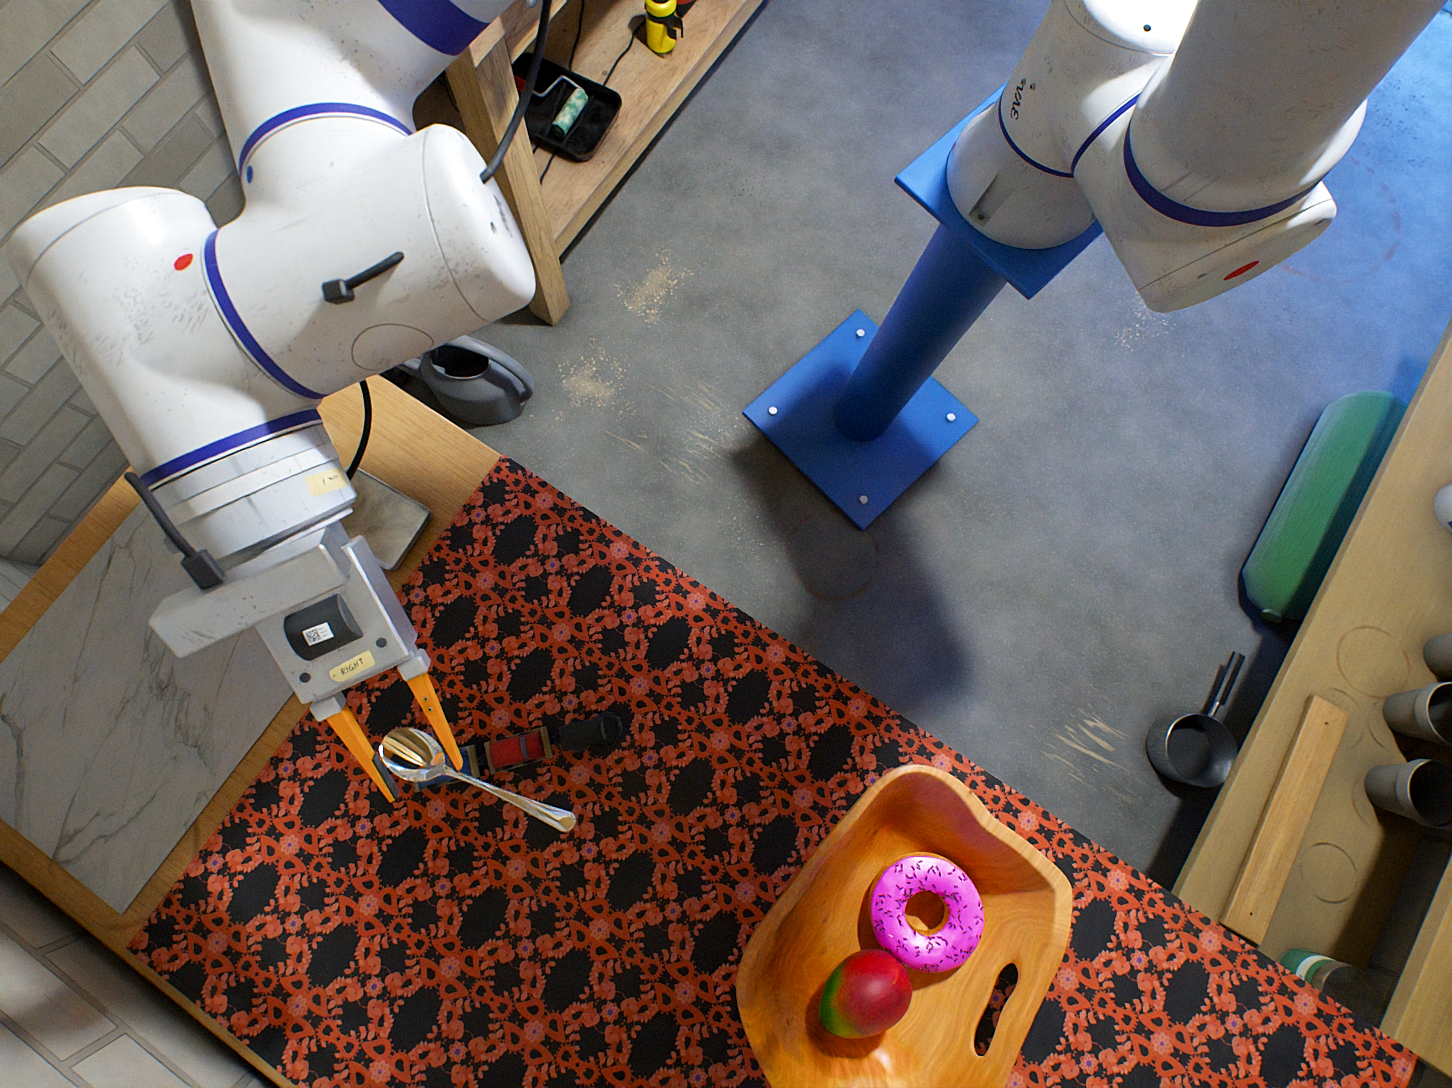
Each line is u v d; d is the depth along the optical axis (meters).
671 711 0.799
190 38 1.274
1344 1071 0.729
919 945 0.704
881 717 0.799
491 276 0.383
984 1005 0.692
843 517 1.733
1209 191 0.608
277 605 0.380
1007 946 0.702
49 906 0.772
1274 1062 0.730
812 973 0.728
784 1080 0.632
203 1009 0.734
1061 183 0.851
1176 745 1.622
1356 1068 0.730
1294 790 1.194
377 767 0.487
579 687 0.804
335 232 0.367
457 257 0.372
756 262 1.874
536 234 1.499
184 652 0.377
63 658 0.806
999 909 0.720
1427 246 1.896
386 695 0.800
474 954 0.746
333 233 0.367
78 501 1.621
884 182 1.926
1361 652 1.256
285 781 0.781
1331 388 1.811
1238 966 0.749
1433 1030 0.792
